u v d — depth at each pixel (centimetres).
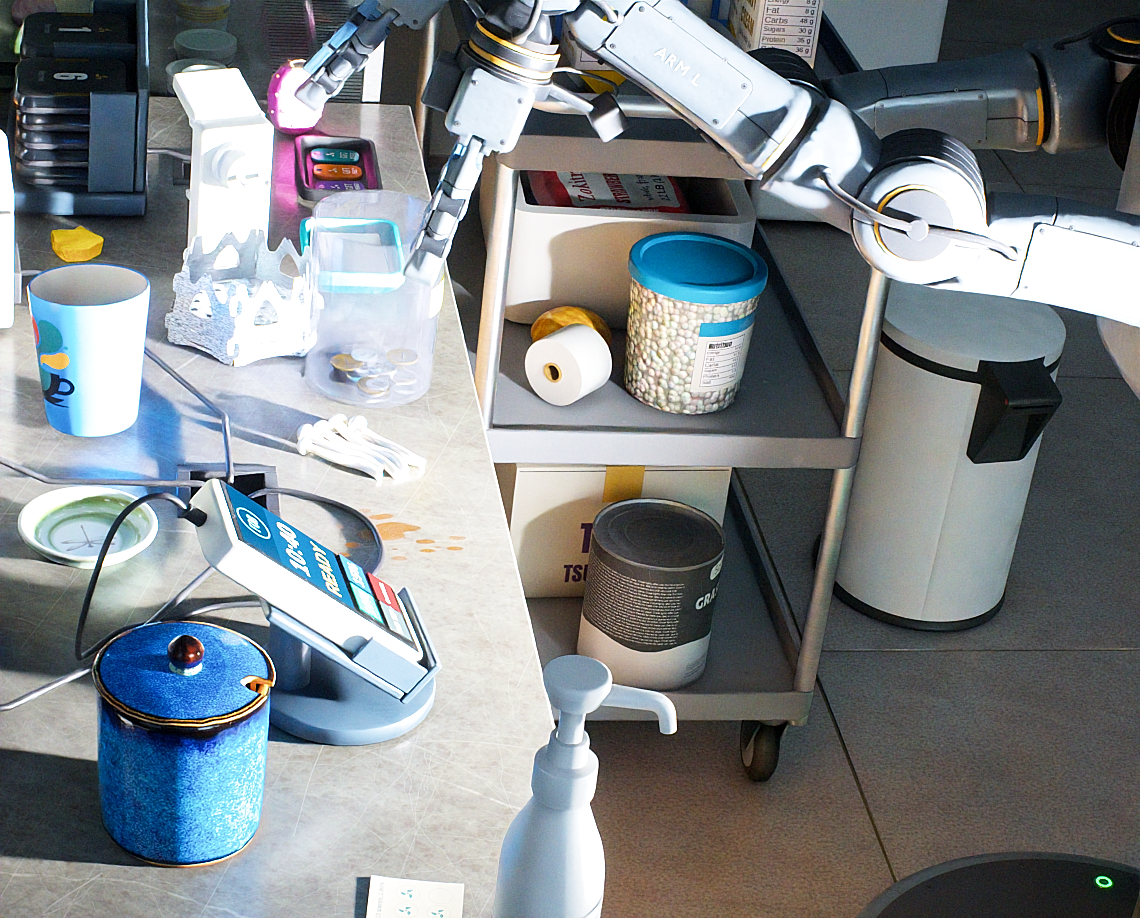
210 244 210.7
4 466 180.1
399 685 155.2
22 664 159.0
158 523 175.7
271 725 156.4
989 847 301.4
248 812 143.8
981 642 341.6
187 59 297.4
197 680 140.5
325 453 185.2
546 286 297.1
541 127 262.5
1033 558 362.8
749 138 173.3
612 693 122.2
